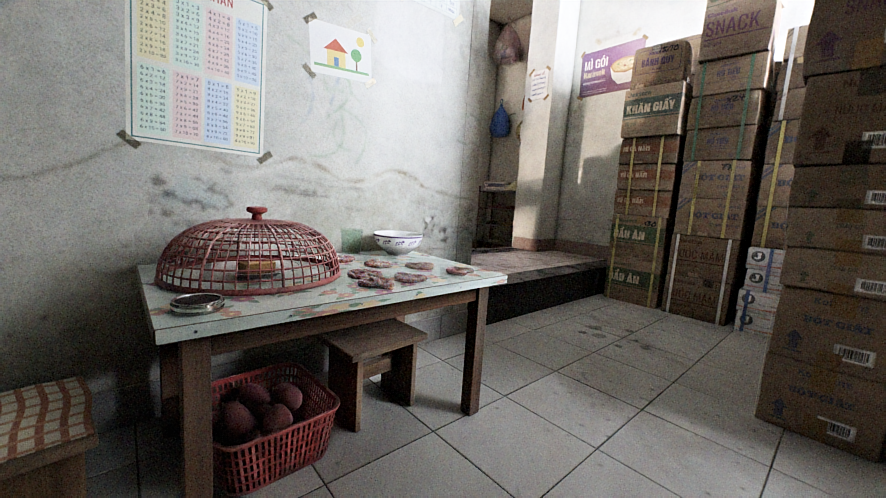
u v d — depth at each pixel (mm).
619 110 2881
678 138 2163
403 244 1172
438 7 1371
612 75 2911
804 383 1053
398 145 1340
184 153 926
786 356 1083
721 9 1960
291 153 1097
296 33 1060
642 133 2284
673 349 1661
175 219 933
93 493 721
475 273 1012
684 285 2180
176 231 937
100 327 866
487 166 4595
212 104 950
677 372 1428
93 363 867
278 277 830
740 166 1965
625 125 2363
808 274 1033
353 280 847
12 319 772
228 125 979
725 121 1995
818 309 1028
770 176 1870
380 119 1277
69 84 779
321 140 1151
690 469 894
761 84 1872
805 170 1035
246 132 1010
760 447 997
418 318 1519
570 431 1014
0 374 771
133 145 860
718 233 2043
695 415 1133
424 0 1326
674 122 2146
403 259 1158
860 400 974
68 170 796
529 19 4107
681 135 2192
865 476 908
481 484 806
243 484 725
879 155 931
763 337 1905
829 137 993
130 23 827
